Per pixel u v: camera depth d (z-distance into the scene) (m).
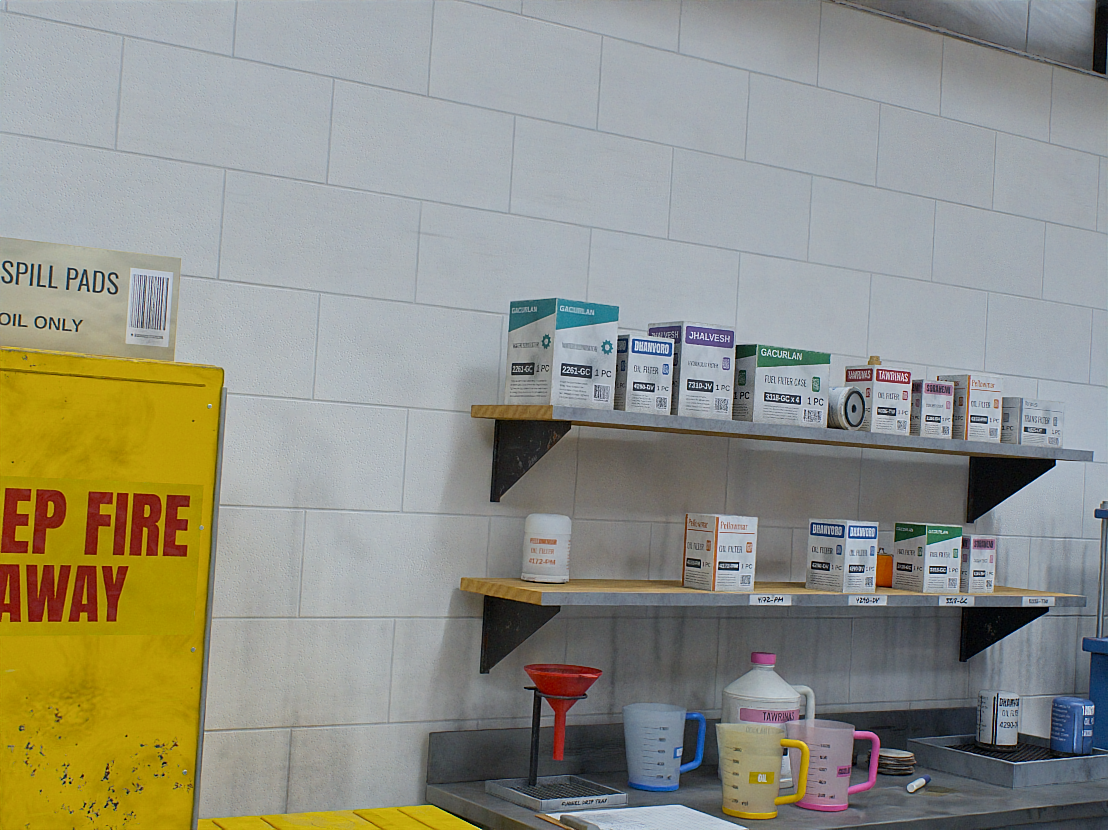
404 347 3.160
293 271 3.029
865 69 3.847
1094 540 4.316
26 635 2.263
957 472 4.024
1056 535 4.231
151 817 2.364
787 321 3.711
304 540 3.043
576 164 3.385
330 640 3.073
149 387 2.361
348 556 3.093
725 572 3.246
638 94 3.474
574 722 3.385
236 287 2.966
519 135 3.307
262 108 2.994
